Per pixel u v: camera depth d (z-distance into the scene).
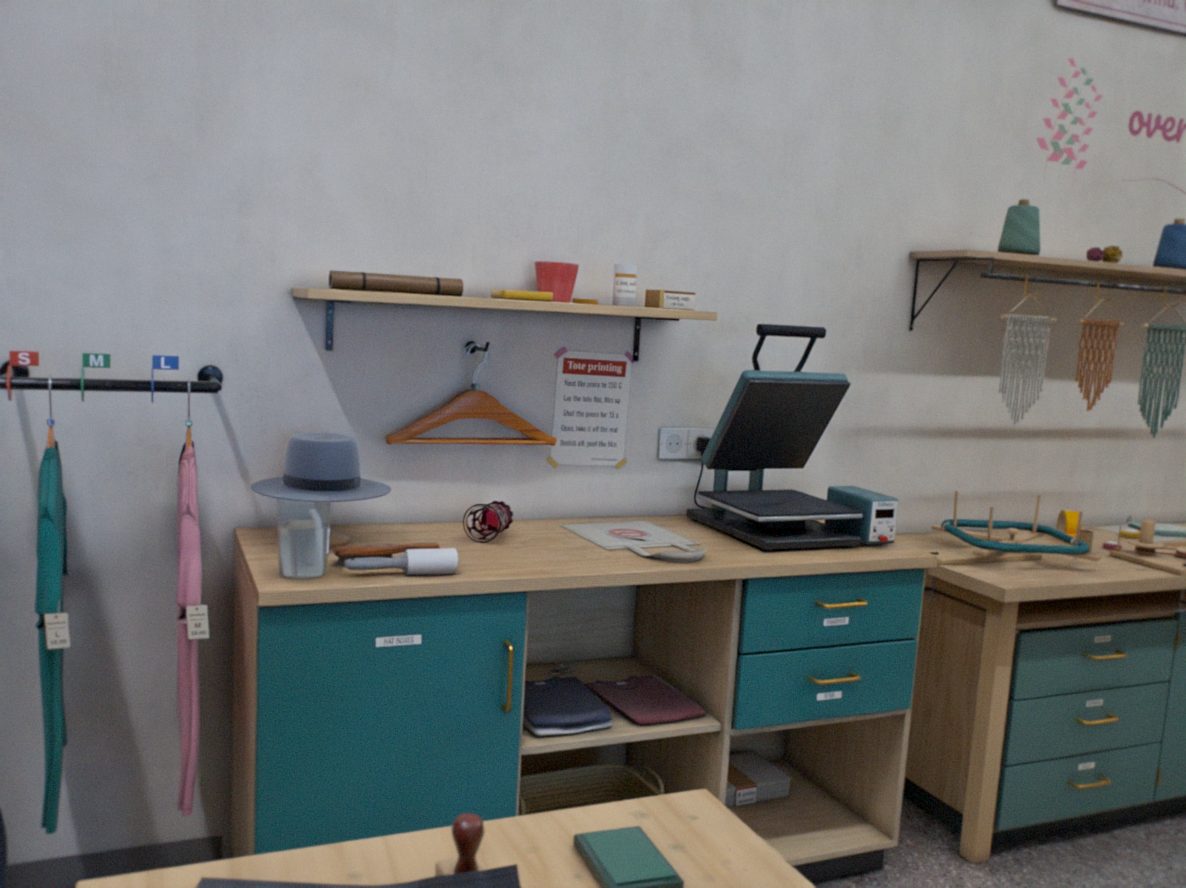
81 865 2.403
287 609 1.970
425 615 2.080
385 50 2.404
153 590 2.380
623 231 2.701
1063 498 3.454
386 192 2.452
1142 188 3.388
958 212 3.113
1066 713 2.833
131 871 2.449
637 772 2.683
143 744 2.421
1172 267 3.210
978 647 2.860
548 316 2.655
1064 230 3.285
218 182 2.307
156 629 2.395
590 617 2.818
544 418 2.692
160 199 2.267
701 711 2.465
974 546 3.077
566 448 2.727
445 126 2.483
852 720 2.576
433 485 2.602
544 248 2.624
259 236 2.357
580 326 2.693
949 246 3.118
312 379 2.449
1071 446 3.434
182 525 1.930
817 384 2.591
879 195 2.994
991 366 3.250
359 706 2.054
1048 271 3.284
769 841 2.647
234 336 2.367
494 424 2.641
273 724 1.992
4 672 2.284
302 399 2.447
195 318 2.330
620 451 2.790
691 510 2.804
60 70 2.158
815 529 2.641
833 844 2.650
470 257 2.553
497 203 2.560
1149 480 3.602
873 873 2.709
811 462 3.038
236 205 2.328
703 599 2.519
